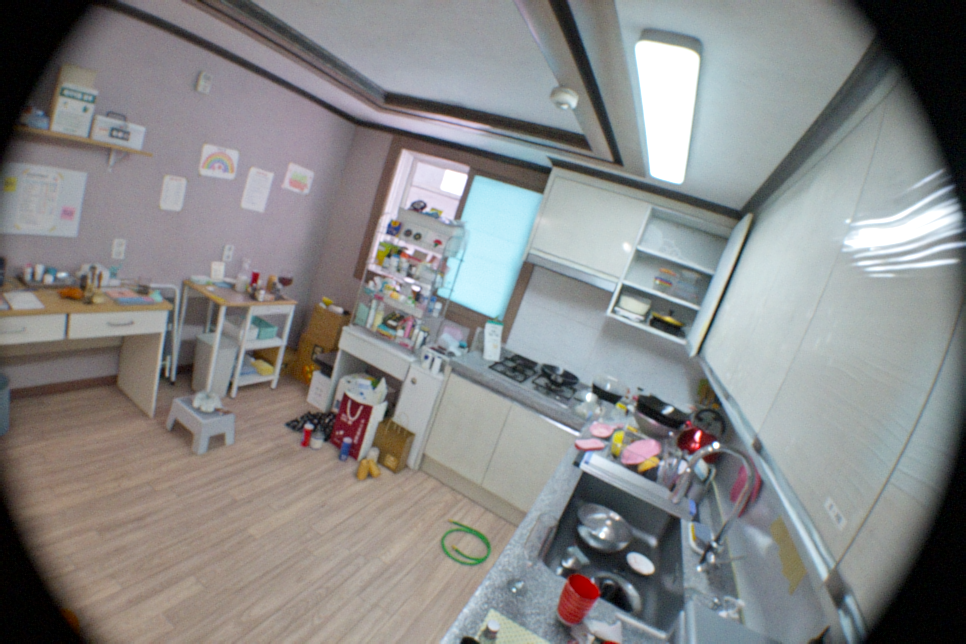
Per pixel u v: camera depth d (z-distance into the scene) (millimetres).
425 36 1567
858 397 461
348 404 2845
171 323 2779
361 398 2829
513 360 2954
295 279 3759
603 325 2940
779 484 616
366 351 3048
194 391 2927
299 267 3747
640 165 2099
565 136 2202
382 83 2428
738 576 1258
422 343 3086
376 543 2194
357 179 3703
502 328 3225
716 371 1434
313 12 1623
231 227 3014
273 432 2818
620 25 983
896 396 381
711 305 1955
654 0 836
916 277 413
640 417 2133
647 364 2840
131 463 2062
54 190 1926
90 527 1605
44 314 1738
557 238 2720
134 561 1562
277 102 2932
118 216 2300
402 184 3655
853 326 544
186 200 2640
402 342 2991
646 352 2838
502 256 3231
